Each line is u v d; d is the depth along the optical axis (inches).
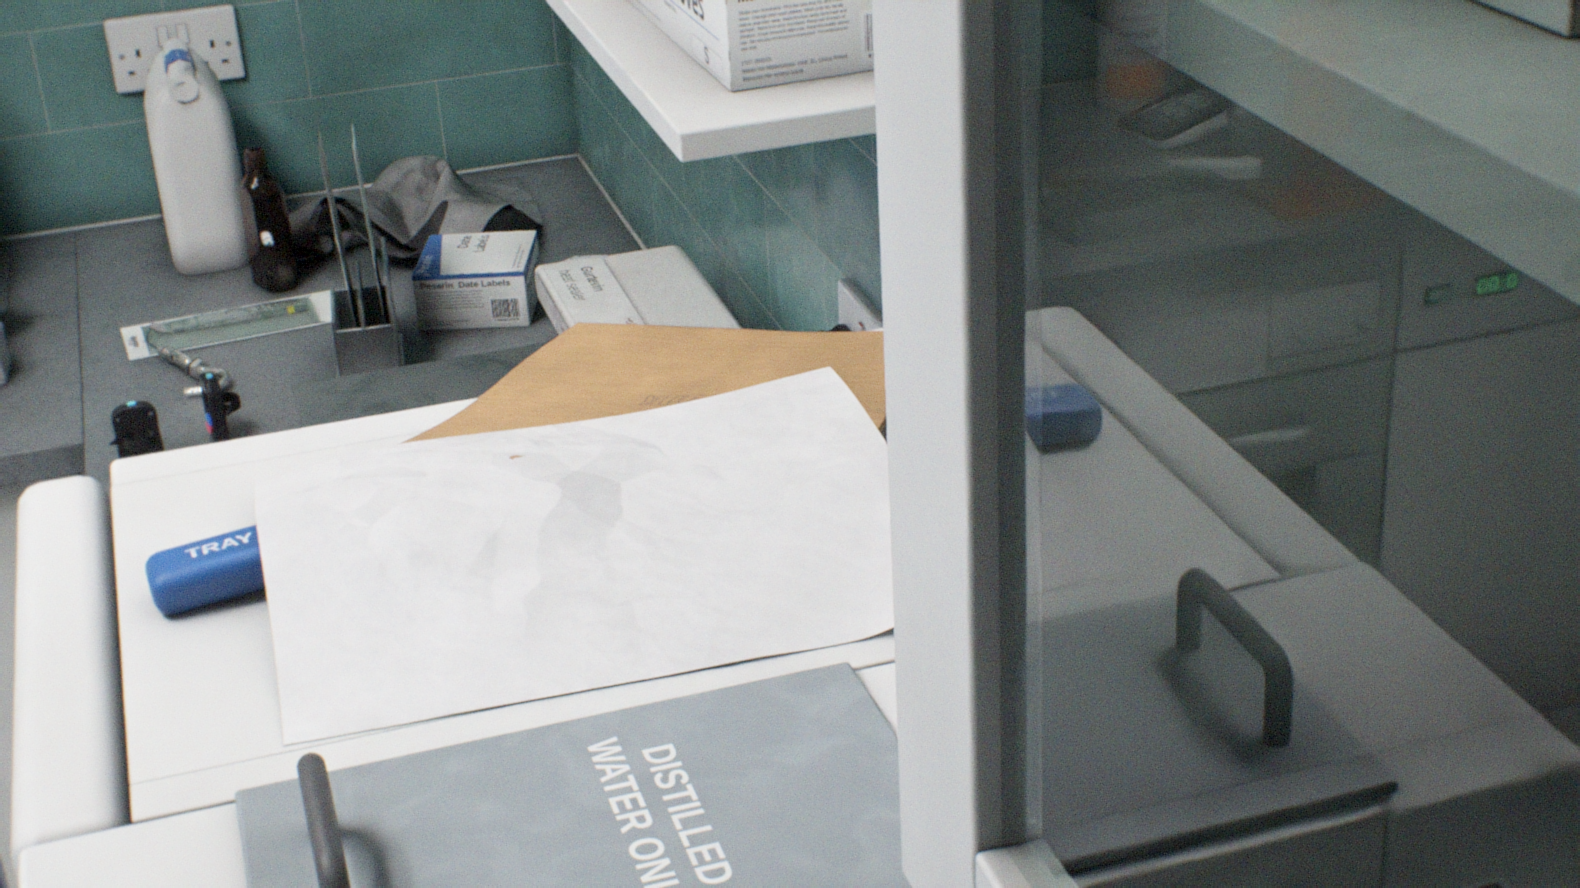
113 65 98.95
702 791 30.60
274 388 84.52
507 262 88.56
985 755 21.92
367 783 31.18
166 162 93.34
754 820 29.93
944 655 22.15
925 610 22.51
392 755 32.27
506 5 103.56
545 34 104.71
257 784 31.77
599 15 56.74
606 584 35.45
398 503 36.63
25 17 97.28
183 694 34.07
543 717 32.98
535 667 33.94
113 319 91.65
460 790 30.91
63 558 38.42
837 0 50.13
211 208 94.58
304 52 101.62
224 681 34.35
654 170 91.05
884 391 40.45
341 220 99.08
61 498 40.52
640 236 96.38
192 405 83.48
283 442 42.02
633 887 28.75
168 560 36.30
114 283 95.36
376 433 42.17
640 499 37.45
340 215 98.94
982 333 19.89
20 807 31.86
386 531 36.07
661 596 35.30
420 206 99.15
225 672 34.59
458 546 35.82
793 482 37.96
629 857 29.33
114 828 31.49
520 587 35.25
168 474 41.05
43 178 100.41
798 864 29.01
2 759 86.28
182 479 40.80
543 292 79.65
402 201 98.84
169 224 94.69
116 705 34.56
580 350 44.88
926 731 23.25
